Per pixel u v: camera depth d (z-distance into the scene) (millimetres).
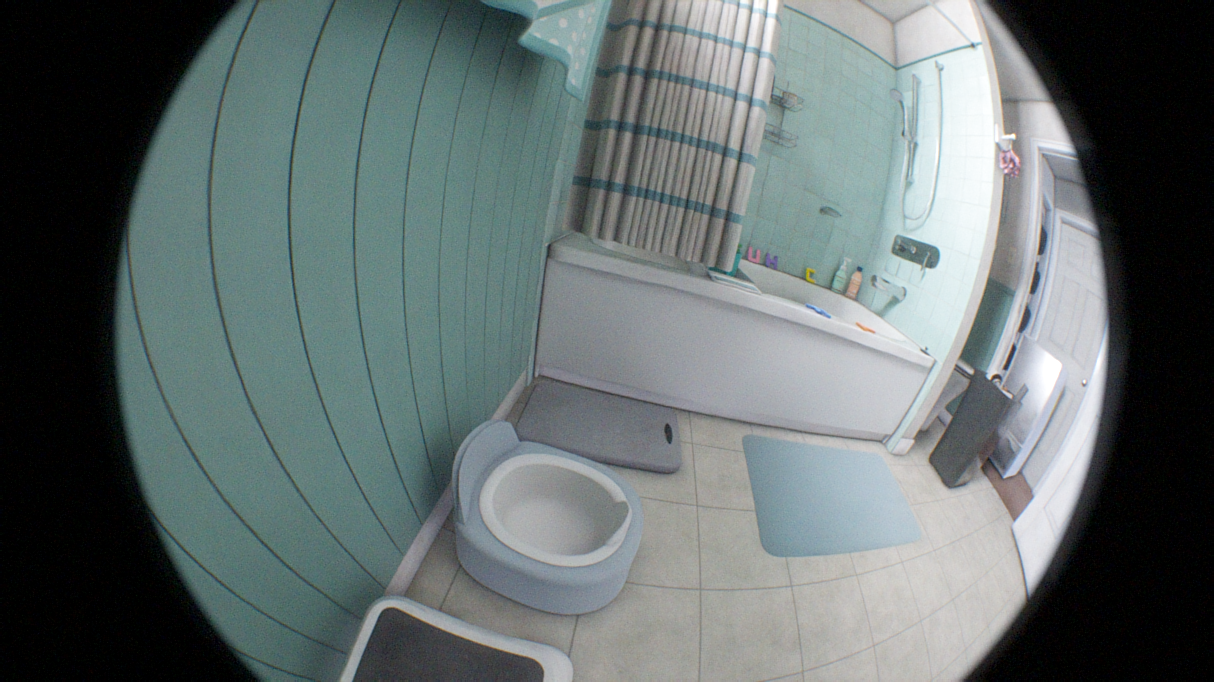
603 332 930
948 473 704
